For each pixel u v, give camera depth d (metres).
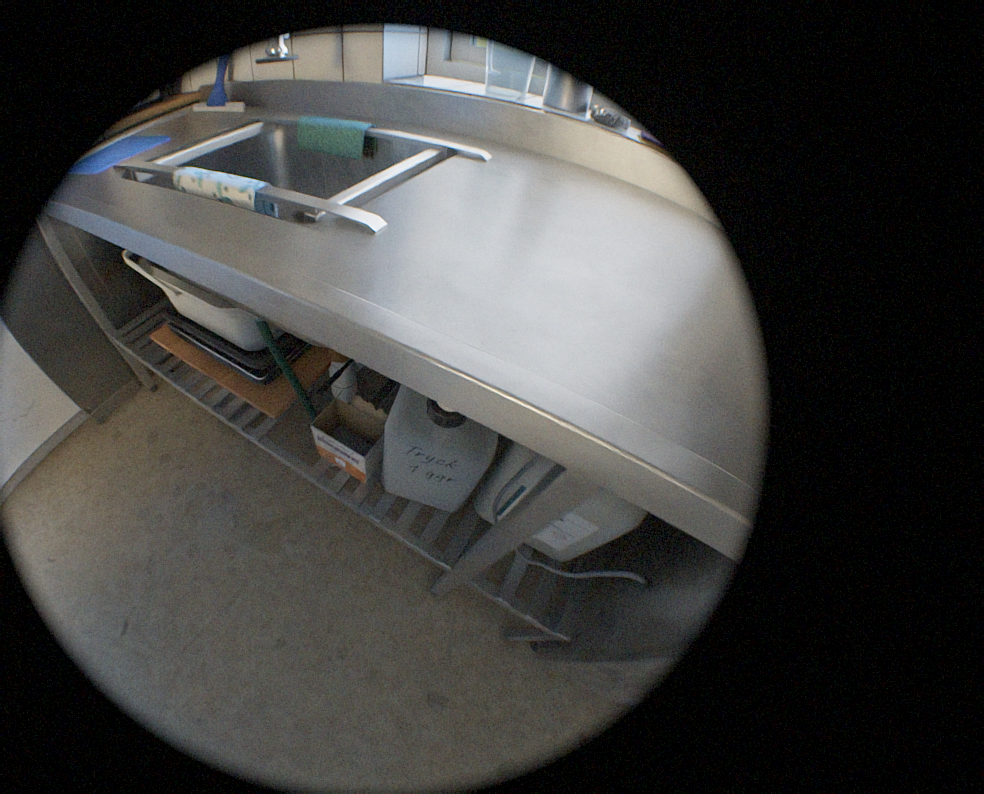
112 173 0.572
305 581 0.940
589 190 0.502
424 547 0.693
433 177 0.497
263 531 1.019
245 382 0.918
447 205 0.437
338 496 0.767
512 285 0.332
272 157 0.827
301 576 0.948
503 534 0.416
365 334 0.274
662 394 0.254
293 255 0.359
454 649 0.843
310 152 0.783
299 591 0.924
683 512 0.207
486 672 0.809
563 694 0.768
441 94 0.621
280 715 0.748
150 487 1.091
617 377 0.263
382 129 0.628
